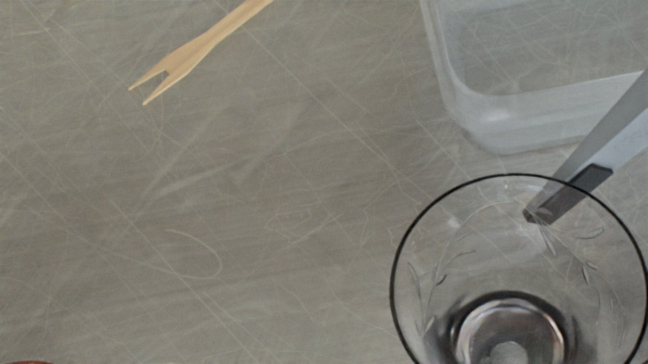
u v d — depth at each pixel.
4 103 0.744
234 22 0.753
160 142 0.734
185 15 0.757
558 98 0.736
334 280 0.708
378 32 0.751
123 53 0.751
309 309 0.704
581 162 0.630
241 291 0.708
